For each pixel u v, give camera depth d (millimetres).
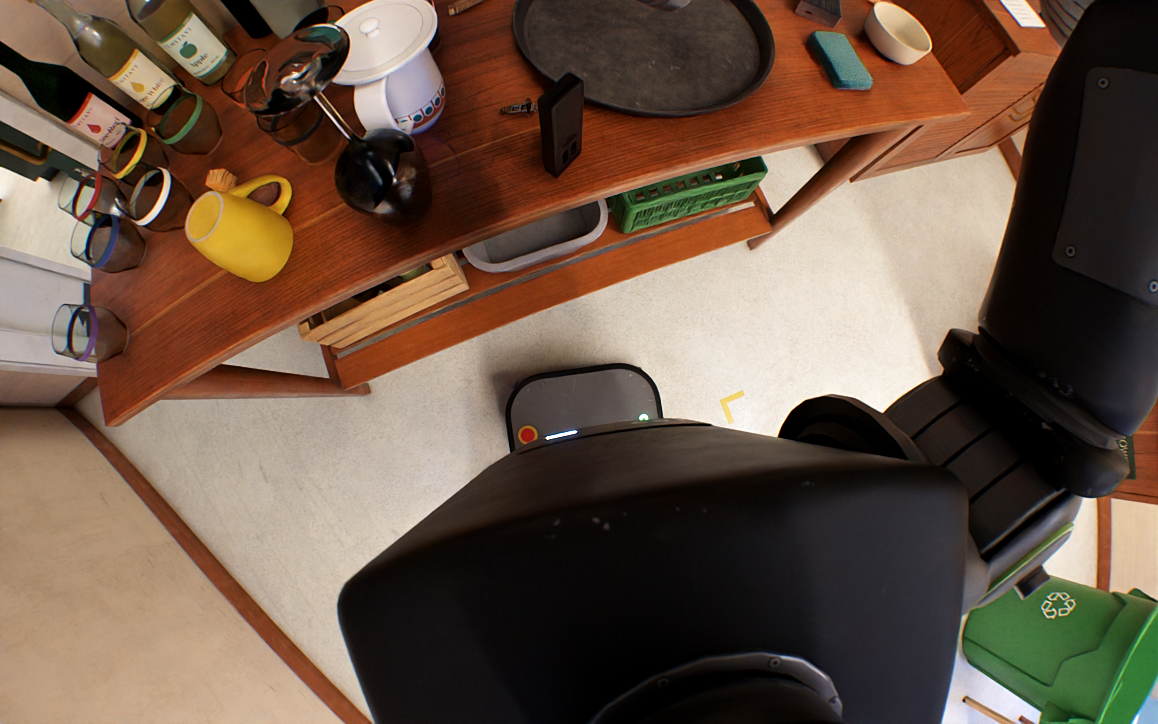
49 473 741
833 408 152
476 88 435
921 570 78
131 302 391
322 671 1144
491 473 174
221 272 403
